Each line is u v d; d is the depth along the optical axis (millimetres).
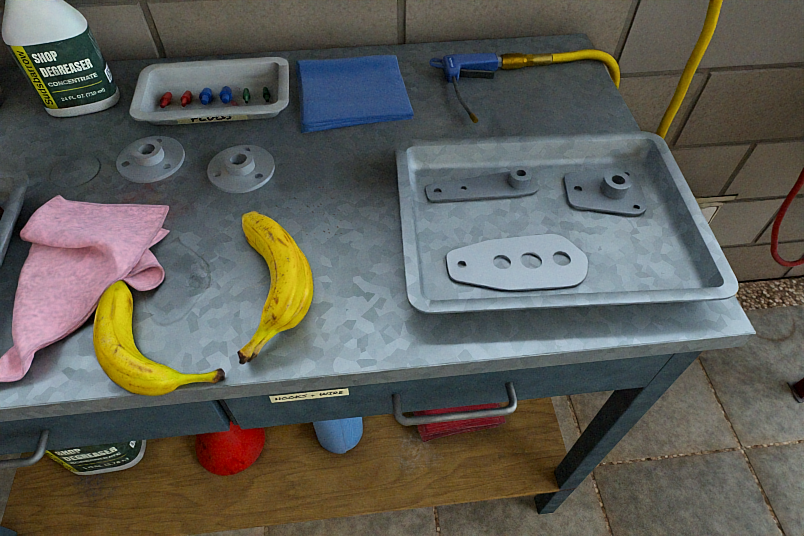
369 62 896
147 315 623
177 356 593
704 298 599
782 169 1350
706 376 1569
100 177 754
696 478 1398
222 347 600
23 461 620
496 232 695
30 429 637
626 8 966
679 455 1435
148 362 557
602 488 1382
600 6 958
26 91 866
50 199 729
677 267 664
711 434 1466
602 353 611
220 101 849
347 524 1330
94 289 626
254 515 1136
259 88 869
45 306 612
